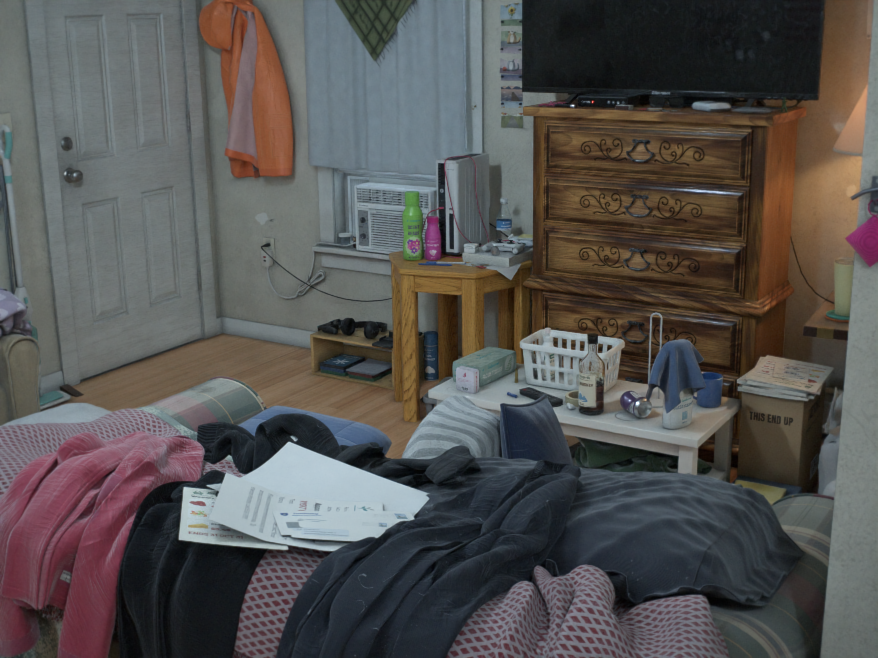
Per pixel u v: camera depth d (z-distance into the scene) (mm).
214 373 5396
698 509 1911
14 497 2181
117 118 5283
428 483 2160
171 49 5507
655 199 4135
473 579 1760
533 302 4525
